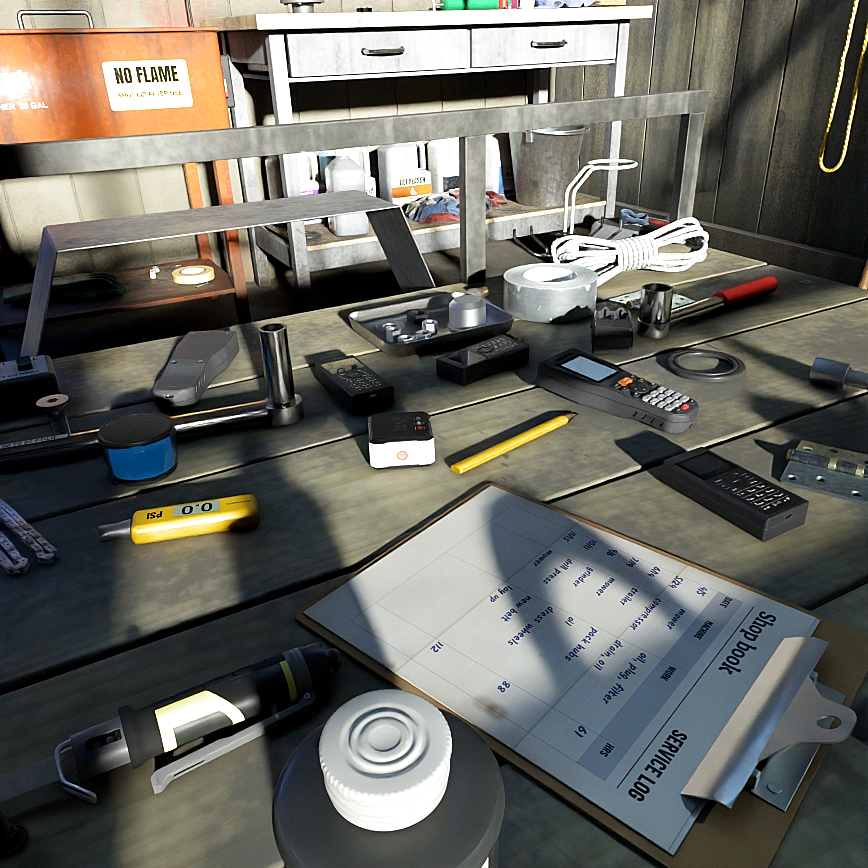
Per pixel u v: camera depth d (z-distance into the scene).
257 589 0.569
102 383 0.922
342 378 0.858
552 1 2.597
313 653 0.474
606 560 0.581
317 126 1.029
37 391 0.843
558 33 2.639
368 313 1.076
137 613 0.550
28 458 0.738
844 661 0.486
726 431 0.769
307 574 0.583
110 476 0.719
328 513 0.657
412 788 0.271
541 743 0.434
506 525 0.626
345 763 0.281
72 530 0.646
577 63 2.734
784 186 2.496
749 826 0.389
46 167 0.899
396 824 0.277
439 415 0.819
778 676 0.465
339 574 0.589
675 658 0.490
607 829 0.391
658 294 0.976
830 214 2.383
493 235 2.839
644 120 2.949
